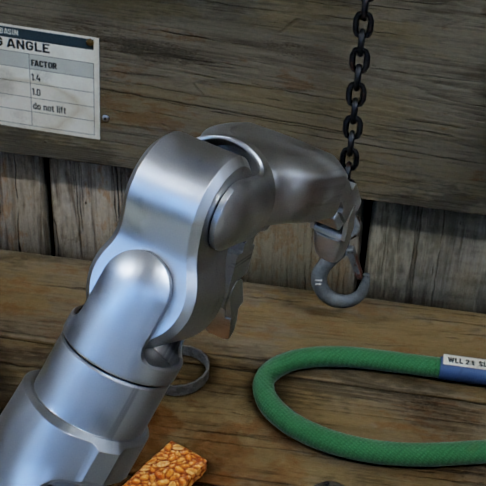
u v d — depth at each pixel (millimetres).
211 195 424
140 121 987
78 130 996
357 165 933
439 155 975
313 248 1083
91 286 435
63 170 1063
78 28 944
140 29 939
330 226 588
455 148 970
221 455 848
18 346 948
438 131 963
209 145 447
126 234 434
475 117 952
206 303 441
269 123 975
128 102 978
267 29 927
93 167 1058
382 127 966
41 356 938
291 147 529
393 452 848
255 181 456
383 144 975
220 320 538
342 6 910
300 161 509
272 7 916
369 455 847
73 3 932
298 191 501
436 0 899
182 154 434
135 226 432
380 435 890
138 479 797
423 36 917
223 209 430
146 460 834
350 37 924
